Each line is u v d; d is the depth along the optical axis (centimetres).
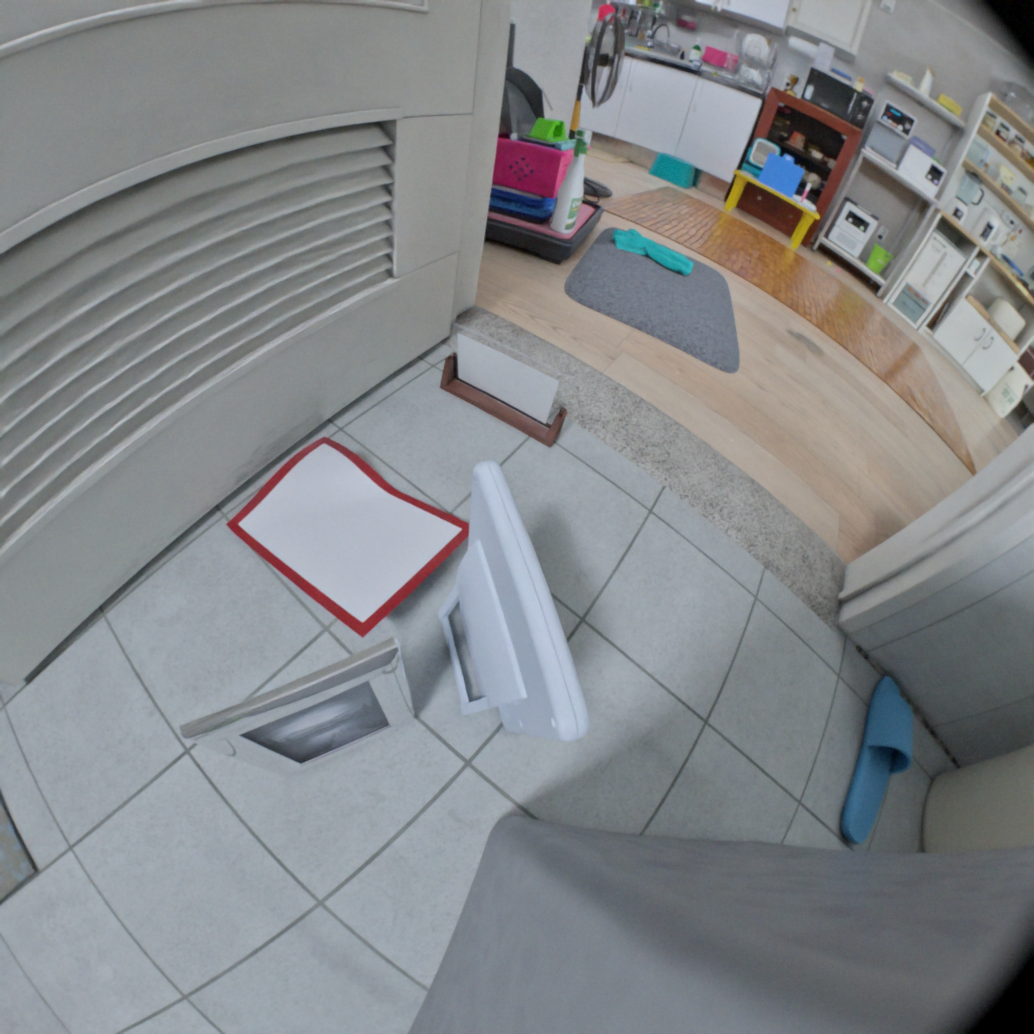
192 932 23.8
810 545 45.1
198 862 28.1
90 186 17.4
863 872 8.3
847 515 48.6
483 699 30.6
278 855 29.2
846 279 141.3
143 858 27.5
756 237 139.4
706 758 32.3
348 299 44.4
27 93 10.3
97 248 21.8
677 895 10.0
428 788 33.0
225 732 20.3
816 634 38.2
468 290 68.5
